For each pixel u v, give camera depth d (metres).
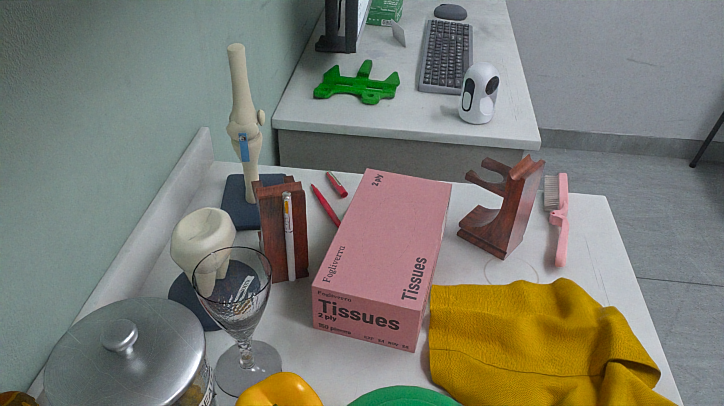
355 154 1.278
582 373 0.570
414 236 0.628
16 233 0.450
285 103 1.289
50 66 0.473
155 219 0.669
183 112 0.761
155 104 0.675
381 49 1.539
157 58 0.669
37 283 0.483
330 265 0.590
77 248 0.539
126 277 0.610
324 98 1.312
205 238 0.556
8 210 0.439
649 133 2.450
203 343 0.424
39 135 0.467
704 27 2.140
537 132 1.213
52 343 0.513
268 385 0.481
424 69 1.402
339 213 0.766
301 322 0.617
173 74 0.718
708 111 2.352
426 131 1.207
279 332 0.606
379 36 1.611
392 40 1.590
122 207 0.618
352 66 1.451
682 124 2.404
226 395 0.545
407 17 1.733
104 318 0.438
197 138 0.796
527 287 0.655
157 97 0.678
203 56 0.814
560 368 0.574
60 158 0.499
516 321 0.593
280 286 0.658
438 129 1.214
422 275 0.581
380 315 0.565
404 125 1.224
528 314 0.604
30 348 0.482
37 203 0.473
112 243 0.604
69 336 0.425
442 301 0.642
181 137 0.762
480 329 0.596
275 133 1.304
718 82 2.269
